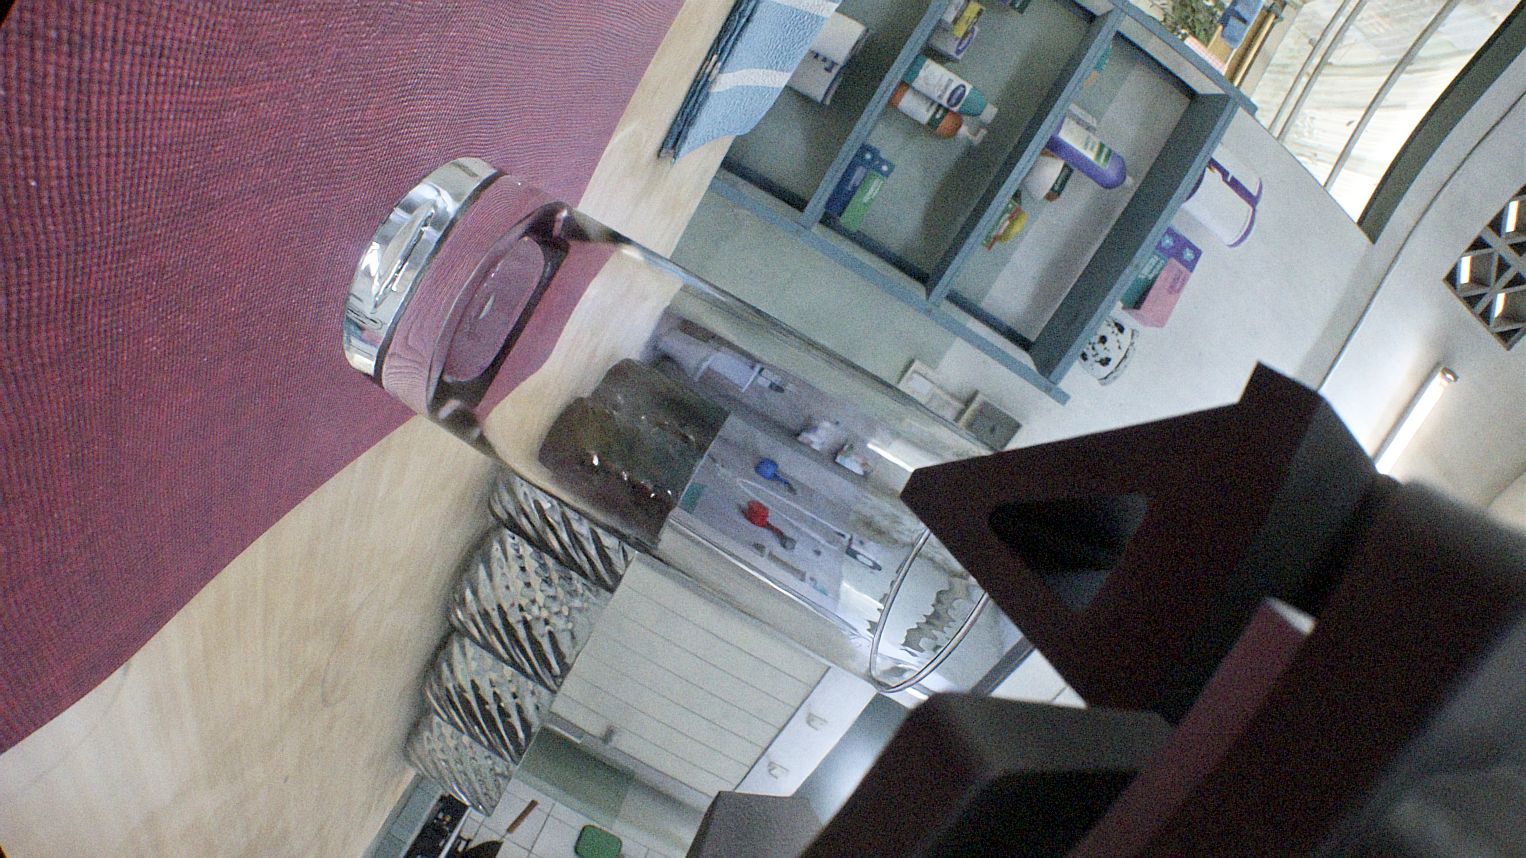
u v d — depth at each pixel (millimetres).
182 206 79
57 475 74
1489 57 1365
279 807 249
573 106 205
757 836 101
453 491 321
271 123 90
